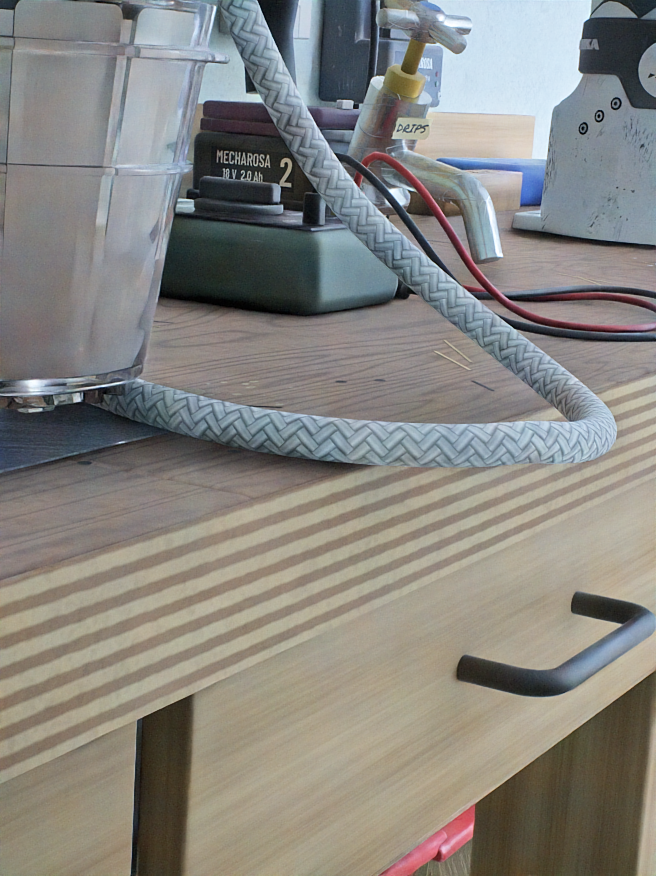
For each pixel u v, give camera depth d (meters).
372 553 0.442
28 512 0.365
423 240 0.674
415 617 0.535
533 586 0.615
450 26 0.906
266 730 0.466
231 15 0.502
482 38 1.682
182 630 0.371
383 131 0.913
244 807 0.462
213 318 0.670
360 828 0.525
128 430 0.446
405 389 0.541
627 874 0.838
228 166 1.198
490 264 0.944
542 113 1.831
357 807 0.521
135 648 0.357
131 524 0.361
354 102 1.418
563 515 0.553
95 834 0.404
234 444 0.433
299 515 0.406
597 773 0.838
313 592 0.418
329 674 0.492
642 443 0.607
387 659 0.523
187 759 0.436
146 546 0.354
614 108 1.110
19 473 0.399
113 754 0.405
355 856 0.525
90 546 0.343
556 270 0.935
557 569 0.633
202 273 0.706
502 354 0.527
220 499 0.387
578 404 0.491
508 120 1.724
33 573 0.324
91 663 0.344
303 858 0.496
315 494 0.411
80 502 0.376
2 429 0.438
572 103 1.141
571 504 0.557
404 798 0.549
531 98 1.801
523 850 0.865
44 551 0.337
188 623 0.372
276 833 0.480
